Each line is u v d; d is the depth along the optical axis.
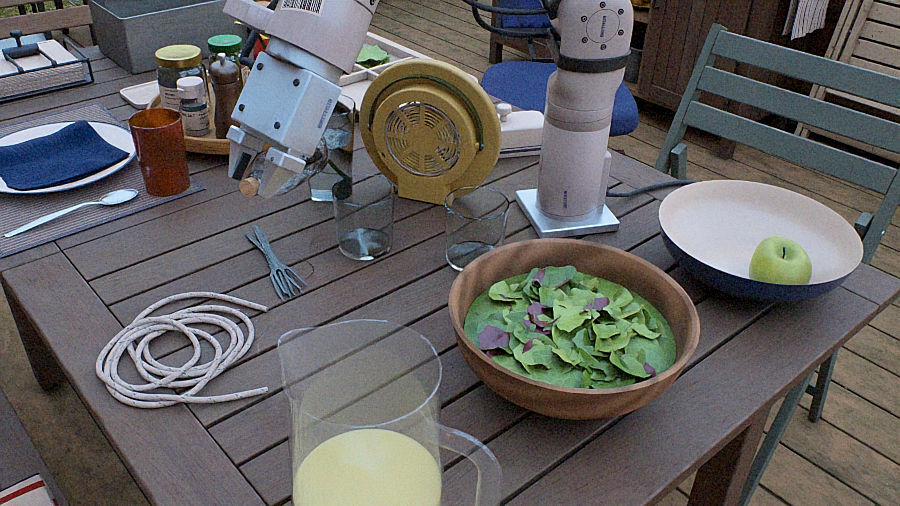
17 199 1.187
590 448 0.804
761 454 1.500
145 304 0.987
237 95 1.270
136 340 0.931
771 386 0.885
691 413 0.848
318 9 0.606
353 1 0.615
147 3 1.646
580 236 1.142
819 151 1.430
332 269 1.058
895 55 2.681
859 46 2.759
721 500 1.279
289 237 1.120
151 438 0.804
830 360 1.675
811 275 0.994
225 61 1.253
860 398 1.930
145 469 0.771
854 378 1.988
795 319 0.986
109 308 0.980
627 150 3.027
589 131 1.058
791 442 1.807
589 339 0.828
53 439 1.772
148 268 1.050
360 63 1.654
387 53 1.679
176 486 0.755
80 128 1.329
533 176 1.284
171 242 1.103
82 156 1.289
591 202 1.130
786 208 1.112
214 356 0.909
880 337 2.126
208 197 1.207
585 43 0.987
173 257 1.072
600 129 1.064
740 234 1.122
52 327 0.946
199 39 1.668
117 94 1.528
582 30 0.977
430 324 0.965
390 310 0.986
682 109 1.596
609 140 3.097
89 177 1.225
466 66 3.729
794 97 1.457
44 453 1.738
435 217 1.173
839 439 1.818
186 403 0.848
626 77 3.252
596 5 0.961
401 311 0.985
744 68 2.784
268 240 1.112
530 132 1.320
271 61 0.642
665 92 3.049
